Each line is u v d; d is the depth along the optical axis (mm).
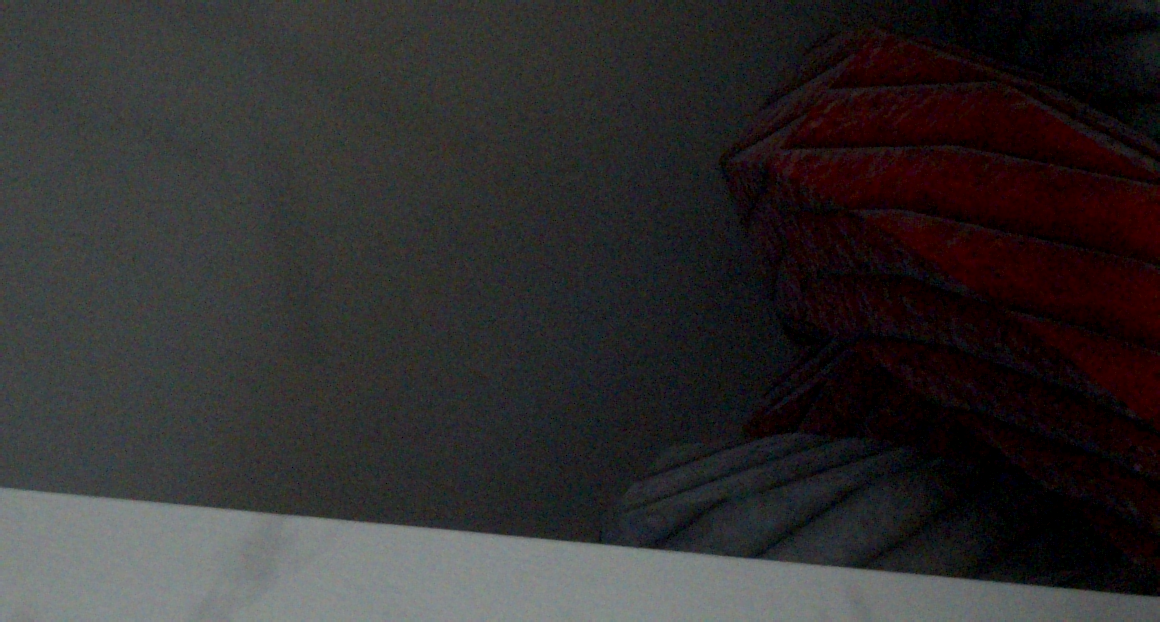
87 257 141
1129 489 108
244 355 144
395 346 145
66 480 147
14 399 145
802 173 115
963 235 108
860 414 123
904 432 121
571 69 138
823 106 117
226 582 72
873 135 114
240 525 78
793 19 137
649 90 138
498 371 146
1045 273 106
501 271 143
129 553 74
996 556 118
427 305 143
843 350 126
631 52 137
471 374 146
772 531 122
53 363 144
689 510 125
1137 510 109
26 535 75
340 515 149
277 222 141
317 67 137
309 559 75
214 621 69
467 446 148
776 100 124
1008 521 118
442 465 148
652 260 143
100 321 143
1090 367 105
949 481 118
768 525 122
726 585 75
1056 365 106
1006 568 118
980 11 120
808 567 77
